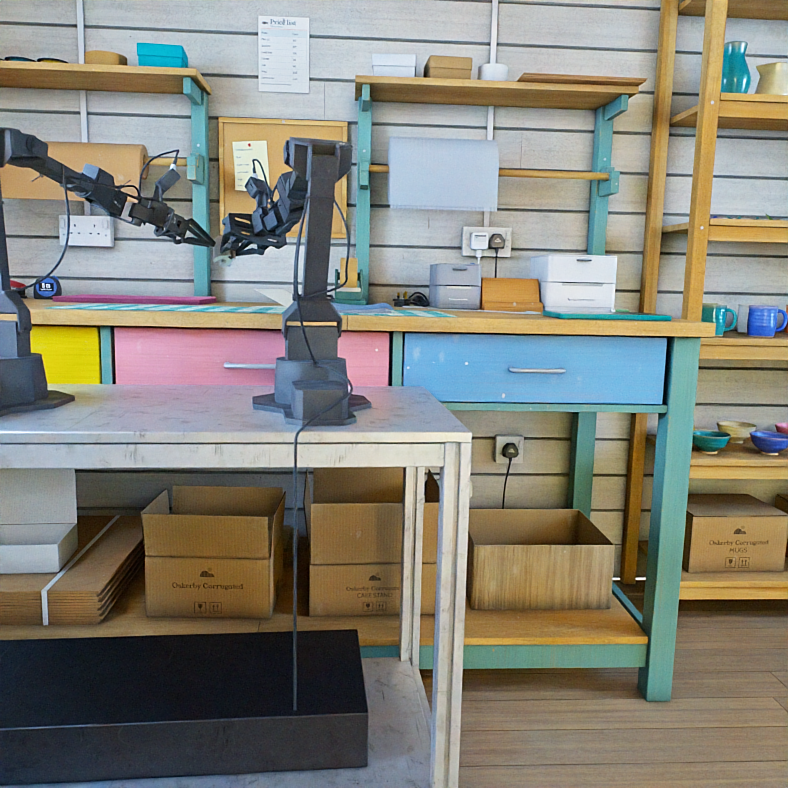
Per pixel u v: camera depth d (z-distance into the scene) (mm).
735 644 2057
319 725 1249
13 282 2099
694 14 2214
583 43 2229
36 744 1199
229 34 2167
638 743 1601
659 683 1756
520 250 2313
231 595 1780
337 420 1133
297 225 2247
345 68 2199
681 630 2133
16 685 1315
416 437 1104
